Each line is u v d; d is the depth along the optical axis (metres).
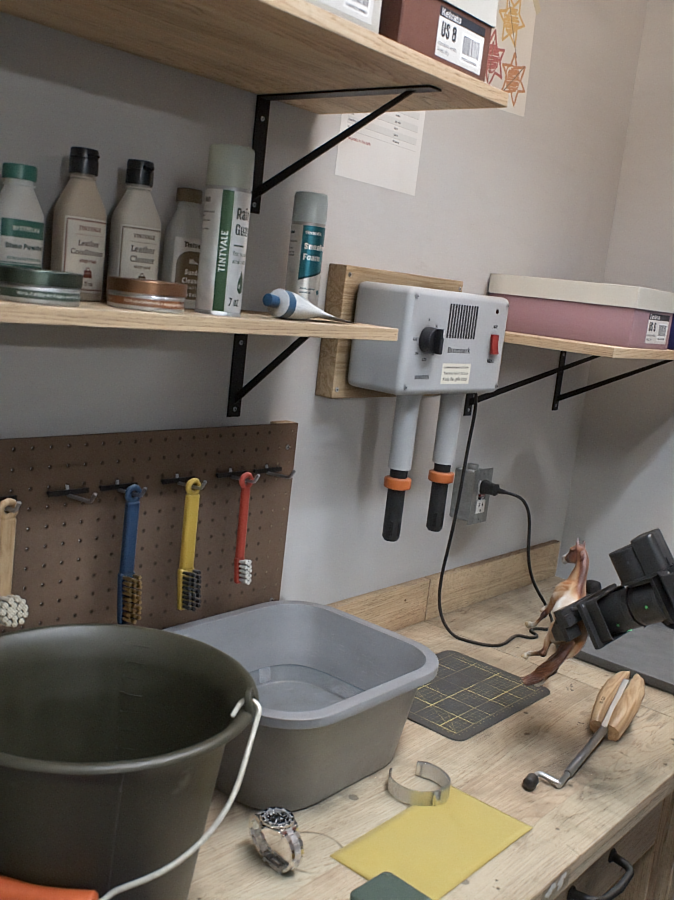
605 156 2.138
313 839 1.110
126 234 1.117
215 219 1.100
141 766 0.780
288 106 1.363
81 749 1.052
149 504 1.277
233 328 1.094
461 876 1.068
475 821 1.183
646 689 1.676
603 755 1.406
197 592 1.299
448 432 1.627
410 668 1.350
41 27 1.053
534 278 1.784
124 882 0.839
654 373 2.186
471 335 1.564
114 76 1.136
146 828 0.832
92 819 0.804
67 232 1.056
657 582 1.265
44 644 1.029
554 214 2.013
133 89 1.160
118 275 1.124
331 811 1.173
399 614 1.817
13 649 1.004
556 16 1.864
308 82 1.191
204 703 1.011
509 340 1.725
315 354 1.515
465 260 1.789
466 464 1.768
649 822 1.434
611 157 2.162
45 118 1.079
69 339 1.161
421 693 1.544
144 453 1.253
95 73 1.116
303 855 1.077
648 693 1.659
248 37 0.999
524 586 2.208
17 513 1.077
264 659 1.443
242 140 1.309
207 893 0.992
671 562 1.274
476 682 1.614
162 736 1.046
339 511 1.644
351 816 1.168
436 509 1.655
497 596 2.109
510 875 1.084
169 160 1.222
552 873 1.098
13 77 1.040
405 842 1.121
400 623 1.826
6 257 1.003
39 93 1.067
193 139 1.245
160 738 1.047
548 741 1.431
